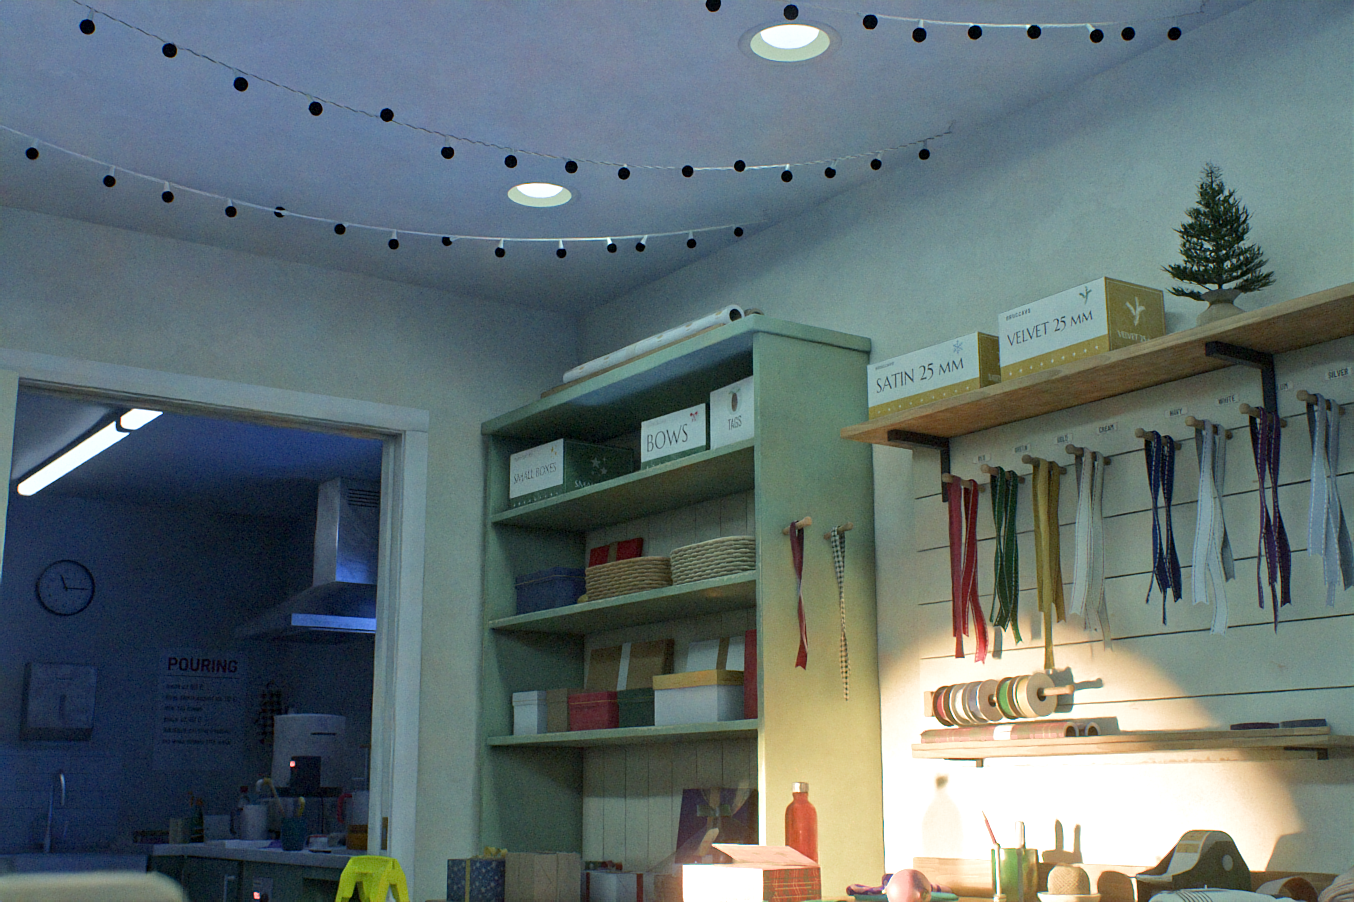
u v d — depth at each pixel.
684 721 3.482
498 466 4.309
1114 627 2.867
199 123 3.308
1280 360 2.650
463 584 4.270
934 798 3.215
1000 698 2.958
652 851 3.977
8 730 7.045
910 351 3.435
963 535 3.207
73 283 3.825
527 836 4.162
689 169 2.895
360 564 6.868
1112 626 2.871
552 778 4.234
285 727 6.628
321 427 4.169
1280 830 2.569
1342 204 2.613
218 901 6.348
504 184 3.637
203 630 7.612
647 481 3.717
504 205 3.765
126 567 7.460
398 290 4.316
